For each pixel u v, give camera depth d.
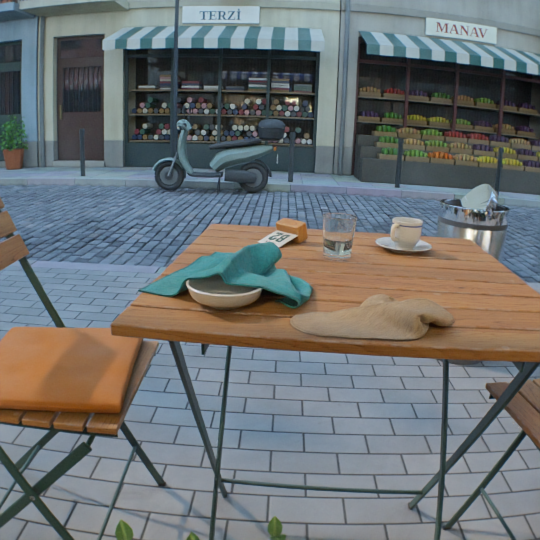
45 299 1.127
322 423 1.596
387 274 0.793
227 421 1.591
